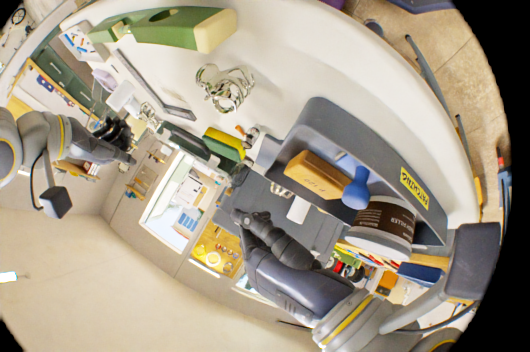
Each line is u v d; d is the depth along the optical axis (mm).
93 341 449
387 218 150
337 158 167
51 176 82
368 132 107
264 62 119
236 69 134
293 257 113
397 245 122
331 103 113
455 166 51
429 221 84
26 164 65
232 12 78
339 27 58
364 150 102
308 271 102
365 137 105
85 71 1113
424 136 70
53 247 939
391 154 103
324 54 83
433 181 87
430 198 92
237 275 2416
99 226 2185
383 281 2636
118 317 914
